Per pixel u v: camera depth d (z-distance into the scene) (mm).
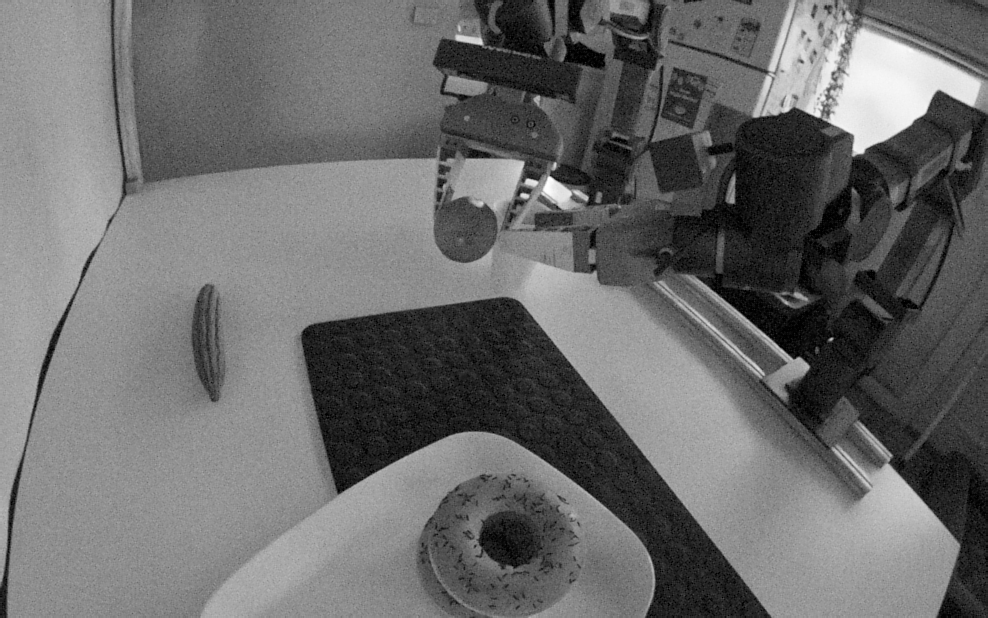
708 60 1582
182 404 365
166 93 1067
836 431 479
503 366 506
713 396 536
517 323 576
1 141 238
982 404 1290
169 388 375
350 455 371
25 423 269
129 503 269
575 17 370
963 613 664
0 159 243
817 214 216
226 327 464
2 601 195
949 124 253
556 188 1044
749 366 570
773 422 514
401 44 1408
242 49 1130
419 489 347
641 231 267
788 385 533
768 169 204
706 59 1589
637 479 409
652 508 383
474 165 1072
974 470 1170
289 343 469
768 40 1325
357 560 288
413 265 647
